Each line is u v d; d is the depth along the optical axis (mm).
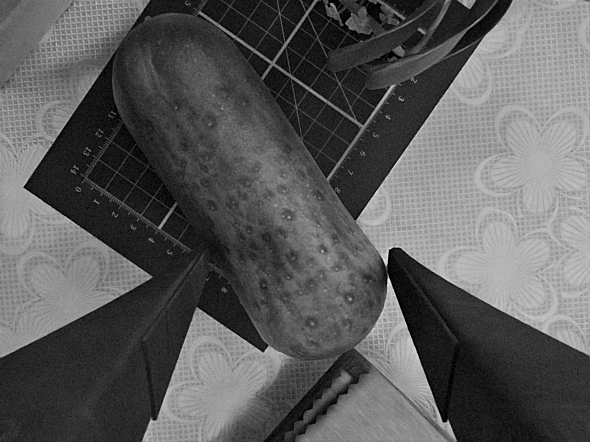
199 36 138
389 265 156
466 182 189
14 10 166
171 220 187
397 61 117
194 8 184
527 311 191
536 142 189
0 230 190
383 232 190
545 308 191
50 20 183
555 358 84
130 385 86
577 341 191
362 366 173
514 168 189
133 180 186
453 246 190
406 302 132
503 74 188
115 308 105
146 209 186
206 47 138
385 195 189
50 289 190
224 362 191
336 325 136
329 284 135
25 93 188
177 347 117
